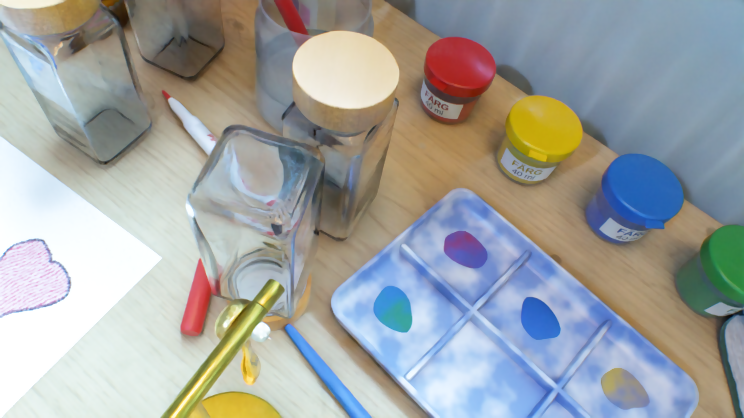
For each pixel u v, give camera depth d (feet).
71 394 0.892
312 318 1.009
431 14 1.548
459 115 1.263
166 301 0.992
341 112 0.769
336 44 0.823
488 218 1.133
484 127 1.298
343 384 0.939
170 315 0.980
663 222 1.065
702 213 1.245
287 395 0.934
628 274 1.137
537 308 1.054
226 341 0.546
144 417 0.888
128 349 0.941
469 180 1.213
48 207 1.058
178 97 1.235
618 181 1.079
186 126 1.165
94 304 0.972
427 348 0.992
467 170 1.226
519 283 1.082
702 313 1.101
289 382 0.945
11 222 1.032
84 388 0.900
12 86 1.197
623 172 1.092
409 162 1.218
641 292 1.119
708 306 1.075
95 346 0.936
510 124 1.128
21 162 1.101
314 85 0.776
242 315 0.564
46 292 0.973
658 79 1.213
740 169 1.238
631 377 1.006
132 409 0.892
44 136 1.140
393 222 1.134
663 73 1.197
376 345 0.981
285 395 0.933
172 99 1.196
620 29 1.214
